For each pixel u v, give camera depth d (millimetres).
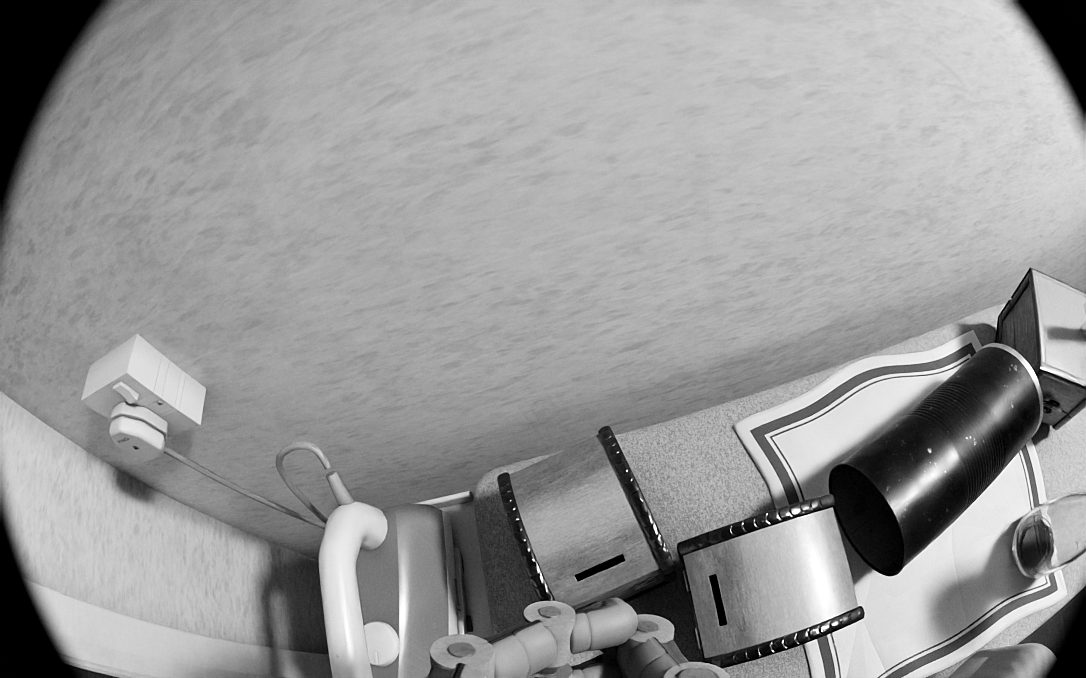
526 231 306
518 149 256
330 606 327
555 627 118
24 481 289
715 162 283
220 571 574
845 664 321
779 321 441
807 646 339
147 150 188
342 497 394
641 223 317
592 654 382
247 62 175
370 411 438
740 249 352
